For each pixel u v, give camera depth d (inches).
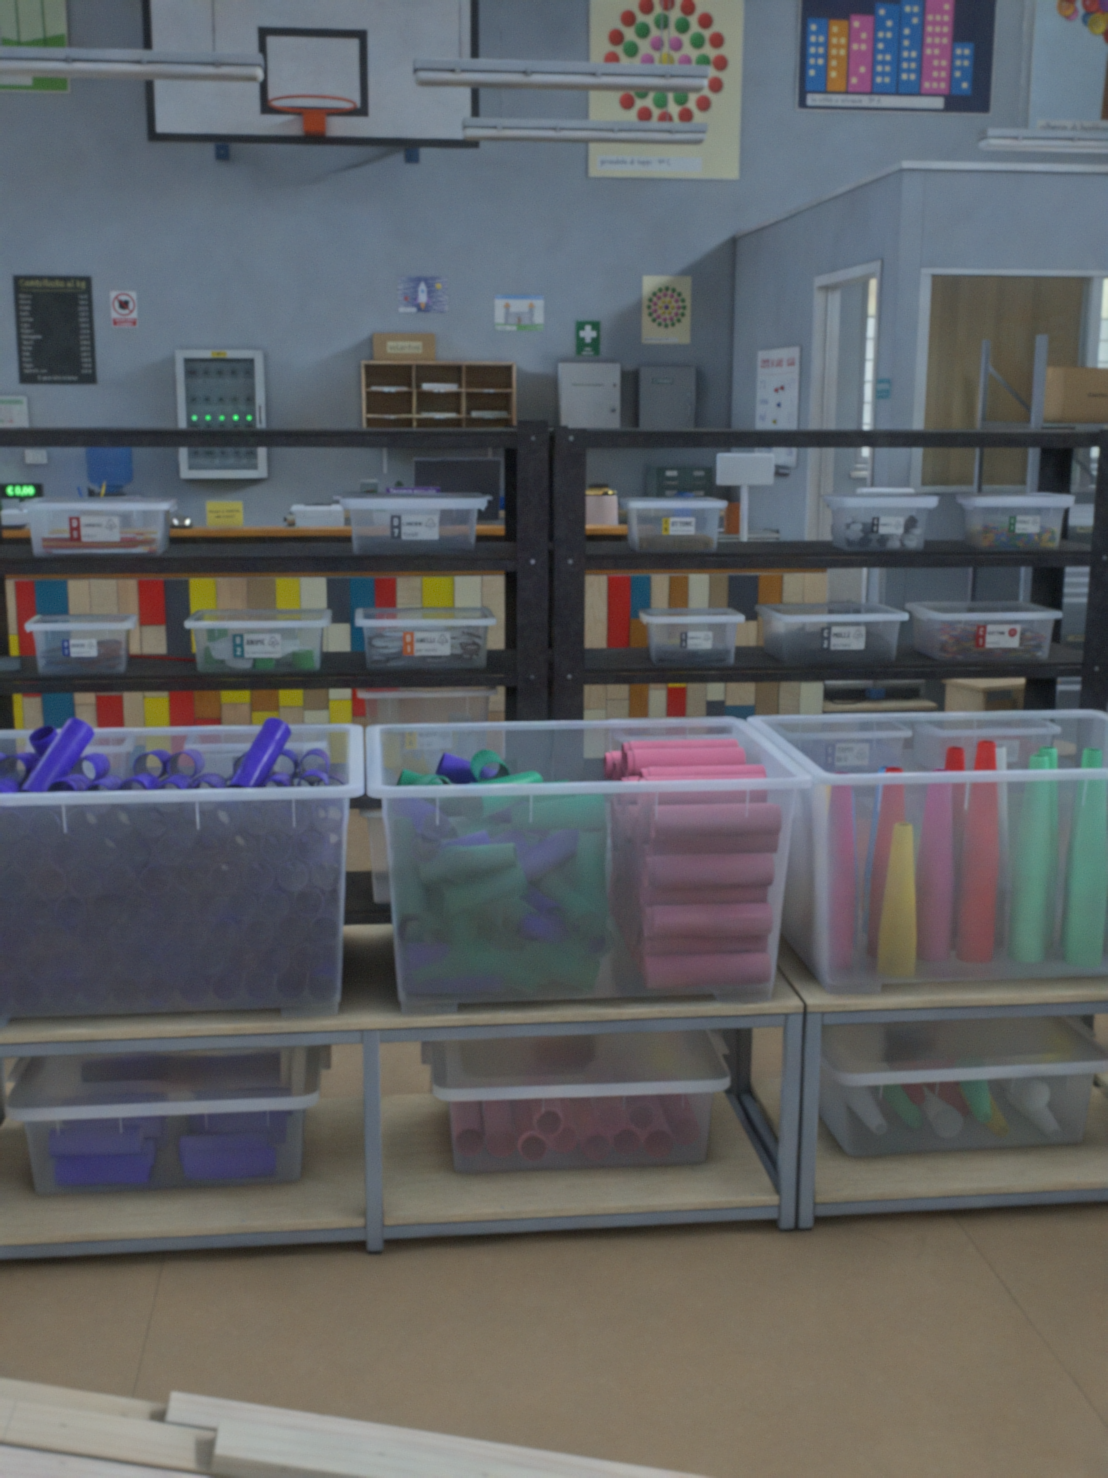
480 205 379.61
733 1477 93.76
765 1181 123.02
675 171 382.65
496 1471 65.95
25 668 177.15
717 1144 129.10
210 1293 112.80
